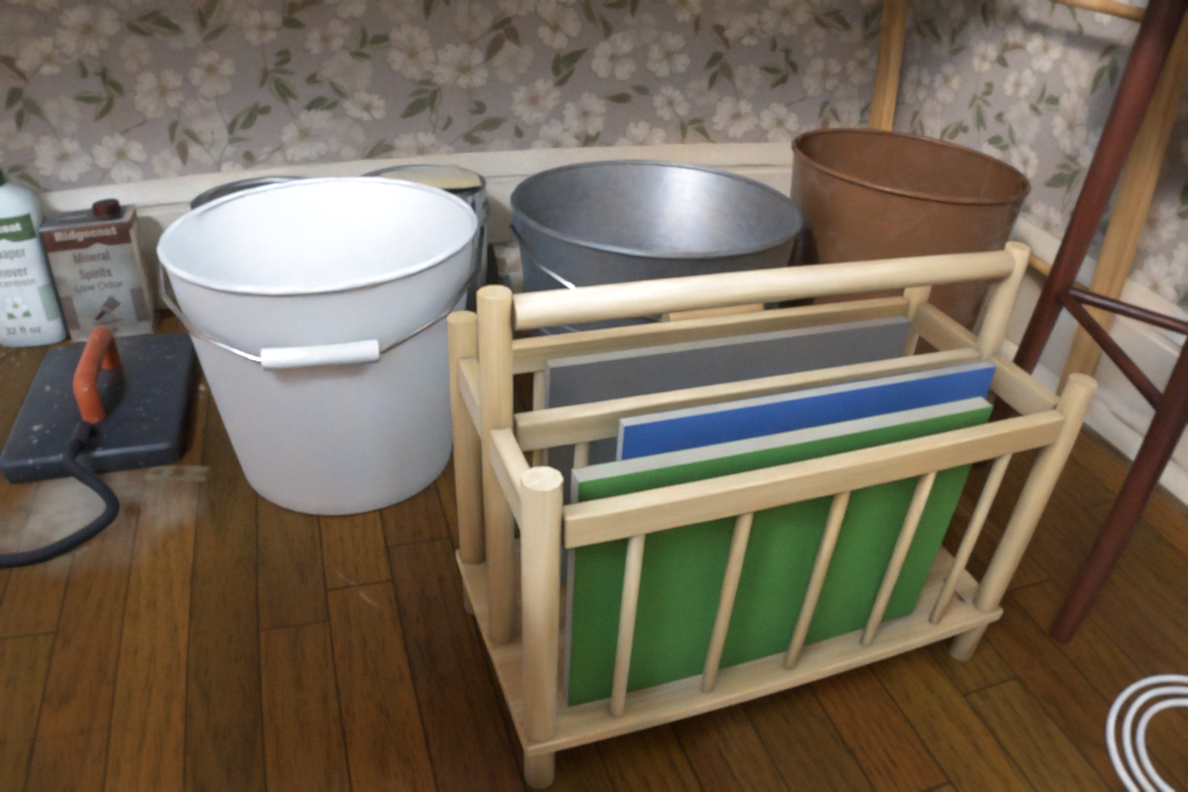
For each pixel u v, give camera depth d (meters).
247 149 1.079
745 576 0.525
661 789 0.557
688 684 0.565
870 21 1.229
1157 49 0.601
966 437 0.497
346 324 0.652
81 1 0.910
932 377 0.544
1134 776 0.556
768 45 1.209
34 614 0.647
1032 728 0.599
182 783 0.531
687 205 0.942
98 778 0.525
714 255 0.707
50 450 0.798
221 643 0.643
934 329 0.643
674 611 0.522
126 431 0.834
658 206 0.950
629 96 1.196
